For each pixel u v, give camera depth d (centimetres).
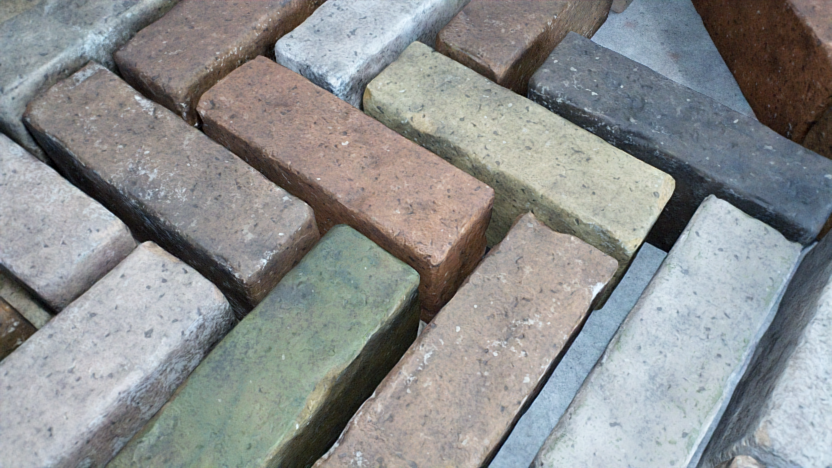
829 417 37.1
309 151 46.2
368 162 46.0
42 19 52.2
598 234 44.1
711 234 43.3
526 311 40.0
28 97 49.7
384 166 45.6
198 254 43.3
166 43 51.4
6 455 35.1
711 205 44.4
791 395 37.7
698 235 43.2
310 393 37.0
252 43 53.1
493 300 40.4
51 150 49.7
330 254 41.6
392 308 40.1
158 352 38.3
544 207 45.6
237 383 37.2
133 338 38.6
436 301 47.3
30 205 43.5
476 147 46.4
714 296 41.1
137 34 51.7
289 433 36.0
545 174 45.3
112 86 48.8
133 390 38.0
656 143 47.0
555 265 41.8
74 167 49.1
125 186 44.3
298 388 37.1
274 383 37.2
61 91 48.5
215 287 40.7
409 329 45.4
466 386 37.6
